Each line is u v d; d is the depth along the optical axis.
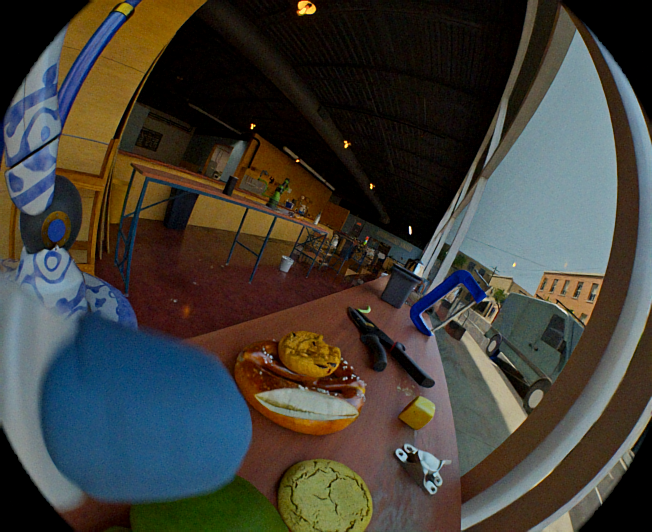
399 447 0.171
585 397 0.070
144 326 1.232
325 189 12.363
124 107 0.899
